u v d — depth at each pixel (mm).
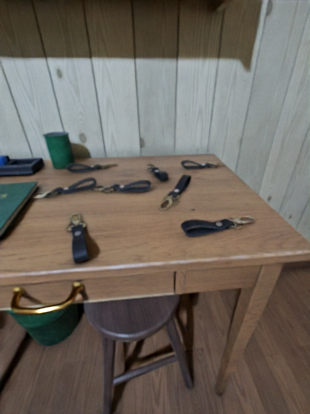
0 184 506
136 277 359
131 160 721
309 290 1099
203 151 804
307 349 855
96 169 646
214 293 1087
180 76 665
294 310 1002
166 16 585
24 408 704
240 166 853
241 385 754
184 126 747
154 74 655
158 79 663
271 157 845
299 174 902
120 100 683
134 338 496
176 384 757
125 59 627
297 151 843
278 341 882
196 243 342
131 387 751
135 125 728
